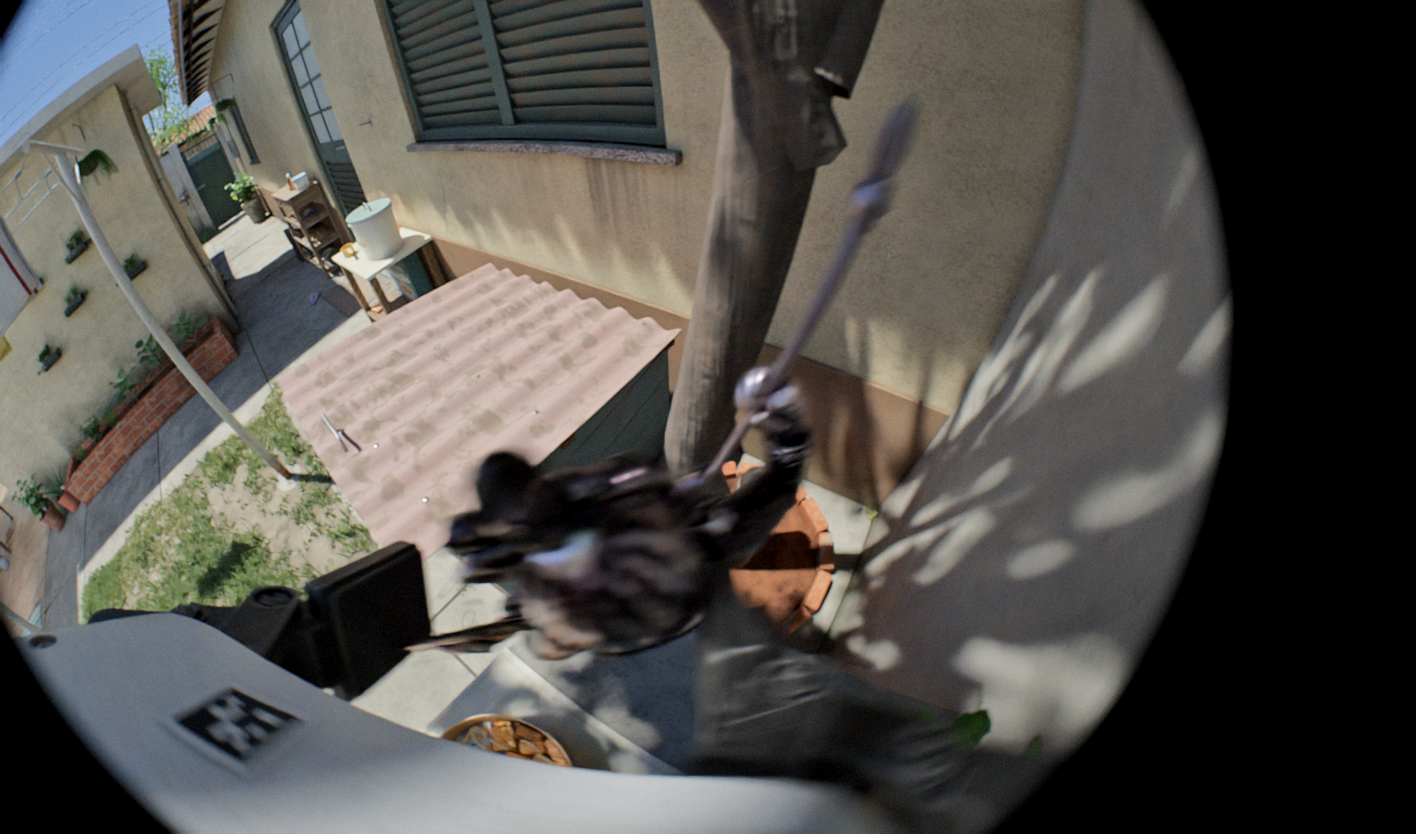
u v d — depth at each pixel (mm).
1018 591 232
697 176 917
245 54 2506
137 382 2085
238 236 5478
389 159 1829
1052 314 370
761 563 1047
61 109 895
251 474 1650
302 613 60
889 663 437
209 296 2516
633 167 1018
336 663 60
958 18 355
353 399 924
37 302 1190
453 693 910
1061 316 340
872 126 588
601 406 876
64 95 872
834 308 876
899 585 608
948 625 342
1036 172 395
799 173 242
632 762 263
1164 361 107
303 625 58
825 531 1125
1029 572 230
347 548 1319
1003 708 134
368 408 927
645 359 1000
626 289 1329
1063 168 345
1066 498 220
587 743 285
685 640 361
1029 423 371
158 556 1226
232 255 4697
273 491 1561
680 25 697
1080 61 222
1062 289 346
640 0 754
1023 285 503
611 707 316
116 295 1817
